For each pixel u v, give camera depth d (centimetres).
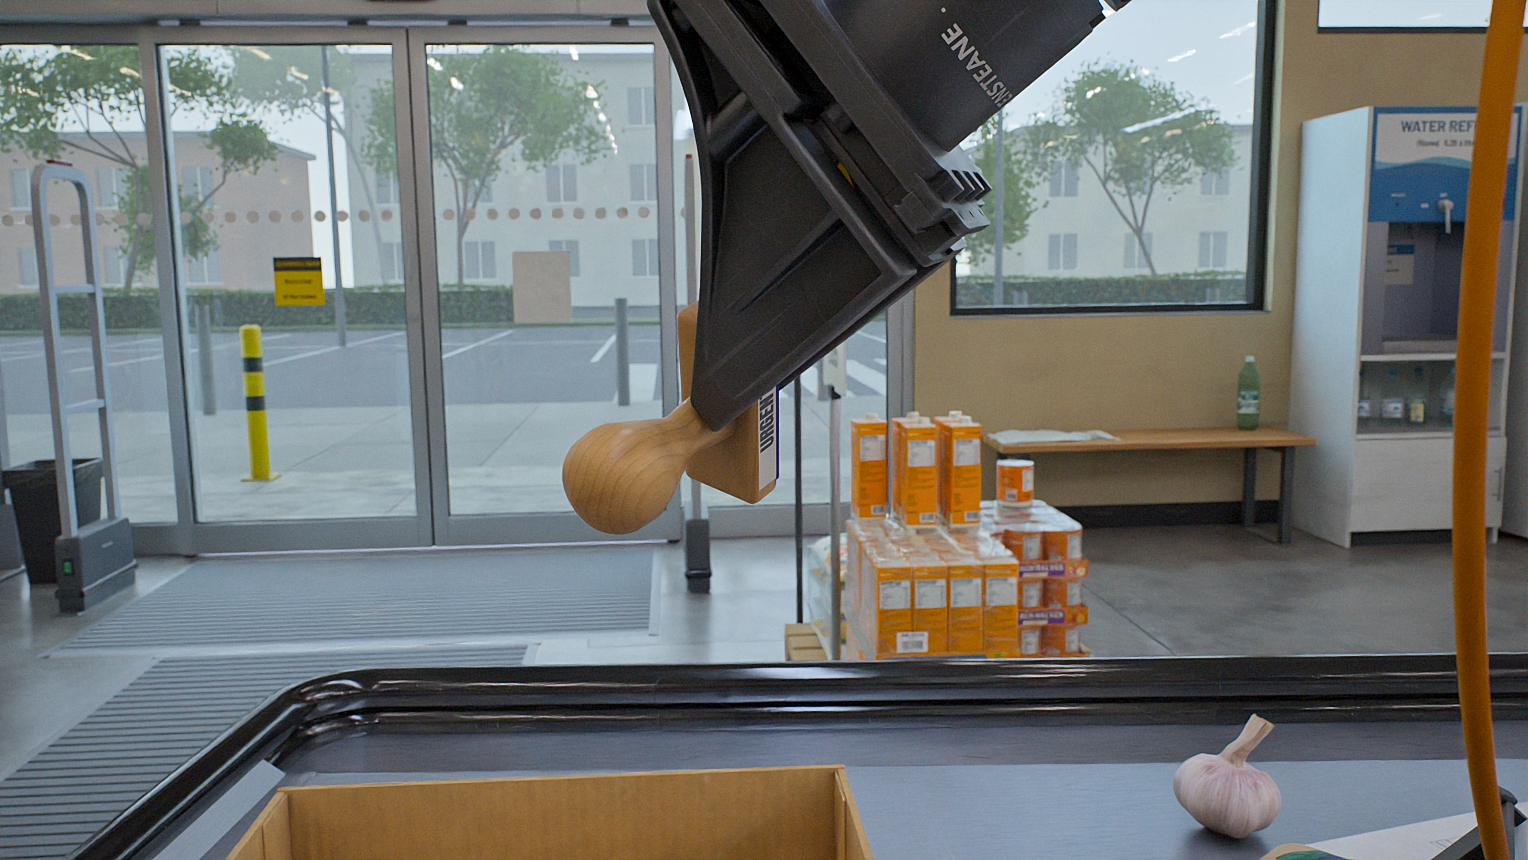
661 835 63.8
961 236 33.7
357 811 62.6
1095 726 88.1
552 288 501.3
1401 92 517.8
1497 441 487.1
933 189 30.5
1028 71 31.3
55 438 417.0
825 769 63.9
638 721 88.2
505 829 63.2
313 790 62.3
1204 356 527.1
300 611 419.0
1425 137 470.0
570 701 87.9
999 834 68.9
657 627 395.2
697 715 88.2
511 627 396.7
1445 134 470.4
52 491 457.1
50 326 411.9
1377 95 517.2
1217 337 526.4
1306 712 87.9
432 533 509.6
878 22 30.4
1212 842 67.5
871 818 71.1
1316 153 505.0
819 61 30.2
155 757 293.8
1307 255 514.1
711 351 34.5
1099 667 87.9
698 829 63.9
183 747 299.2
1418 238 512.4
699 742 86.2
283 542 505.3
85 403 435.0
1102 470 530.7
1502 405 487.4
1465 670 18.7
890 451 526.6
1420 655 88.5
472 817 63.0
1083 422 527.1
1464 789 73.8
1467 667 18.7
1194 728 87.5
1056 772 77.2
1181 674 87.5
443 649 374.1
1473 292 16.0
